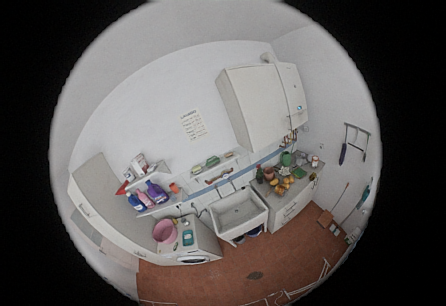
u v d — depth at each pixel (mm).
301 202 977
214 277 787
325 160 839
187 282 709
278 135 804
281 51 644
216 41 617
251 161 1192
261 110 687
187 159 1004
